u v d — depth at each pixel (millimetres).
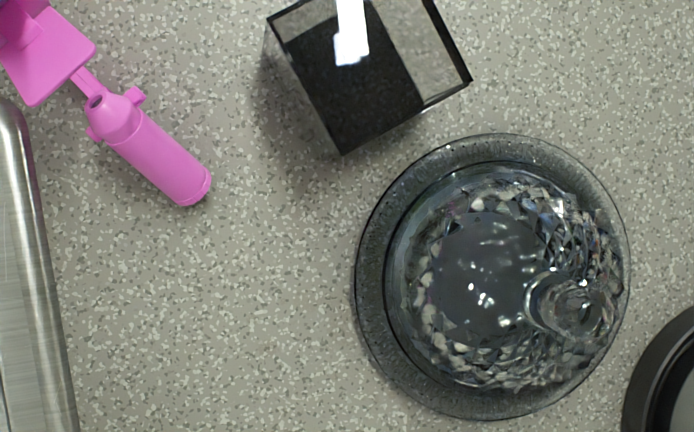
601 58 397
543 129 394
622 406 418
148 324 360
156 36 349
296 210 370
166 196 357
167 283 360
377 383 387
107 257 353
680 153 412
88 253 351
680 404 383
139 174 353
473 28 381
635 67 402
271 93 363
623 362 416
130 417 362
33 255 343
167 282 360
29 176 340
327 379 381
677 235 416
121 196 352
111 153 350
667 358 396
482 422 401
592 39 395
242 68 359
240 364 371
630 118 404
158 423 365
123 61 347
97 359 356
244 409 373
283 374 376
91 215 350
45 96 257
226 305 367
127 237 354
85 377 356
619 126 403
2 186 339
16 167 338
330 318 379
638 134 405
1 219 340
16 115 337
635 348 416
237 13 356
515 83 388
